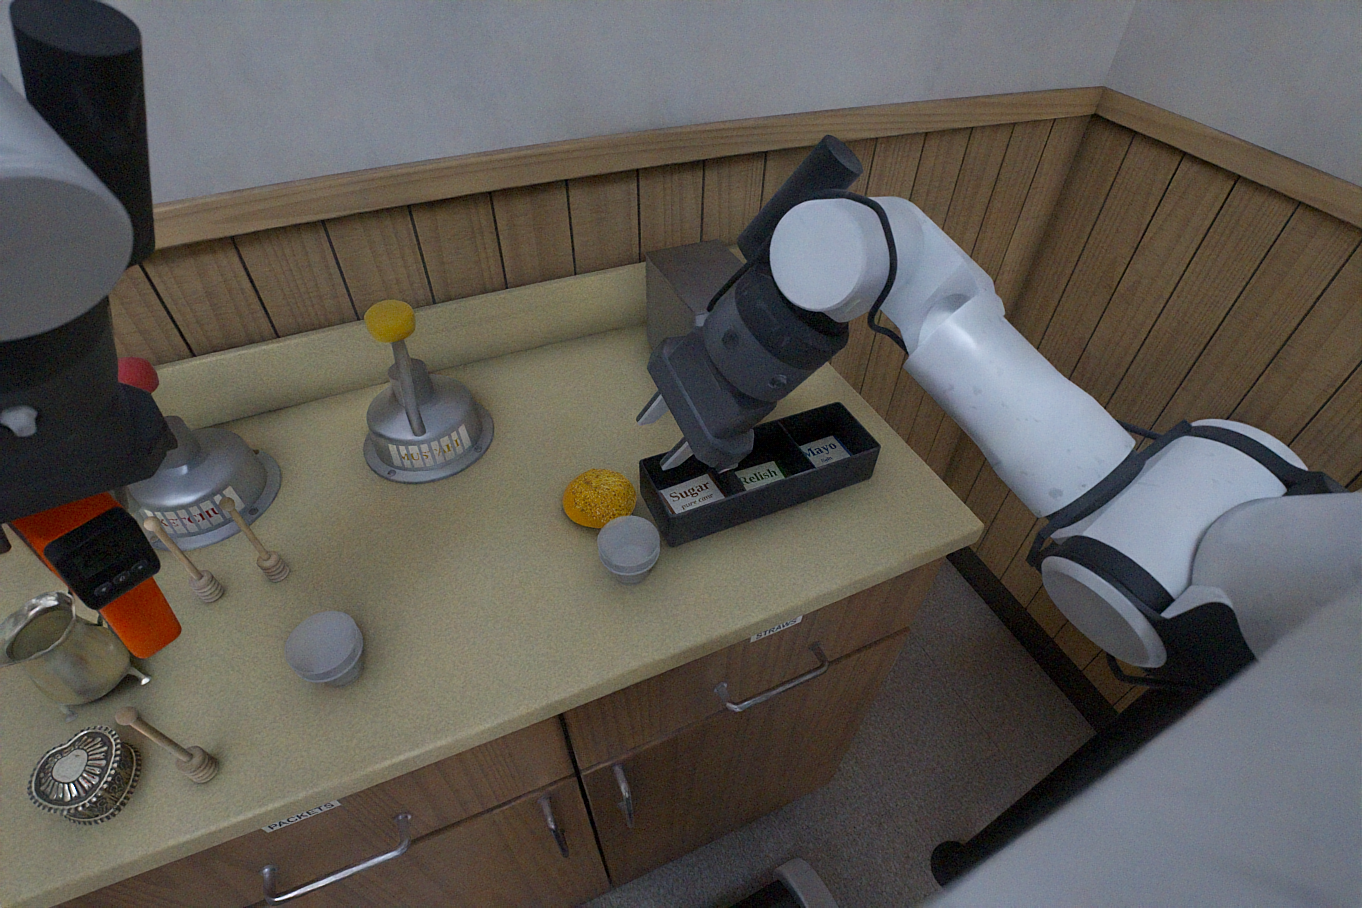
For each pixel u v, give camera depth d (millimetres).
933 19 841
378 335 634
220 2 540
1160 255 1036
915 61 873
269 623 583
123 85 206
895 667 1552
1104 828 72
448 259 779
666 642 587
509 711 536
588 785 732
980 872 73
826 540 676
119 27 203
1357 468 862
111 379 276
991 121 970
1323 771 67
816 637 731
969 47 893
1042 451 369
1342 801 62
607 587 626
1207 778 73
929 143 968
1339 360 848
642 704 654
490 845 733
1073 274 1194
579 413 802
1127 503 343
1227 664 287
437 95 664
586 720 625
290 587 611
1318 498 270
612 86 733
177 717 517
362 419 782
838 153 411
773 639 684
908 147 957
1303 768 68
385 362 811
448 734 520
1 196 161
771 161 878
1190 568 312
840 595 650
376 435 697
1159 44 946
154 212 603
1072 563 336
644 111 768
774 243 400
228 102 590
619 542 665
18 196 164
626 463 744
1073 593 349
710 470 731
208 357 715
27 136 169
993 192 1094
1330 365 860
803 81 826
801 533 681
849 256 374
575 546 660
